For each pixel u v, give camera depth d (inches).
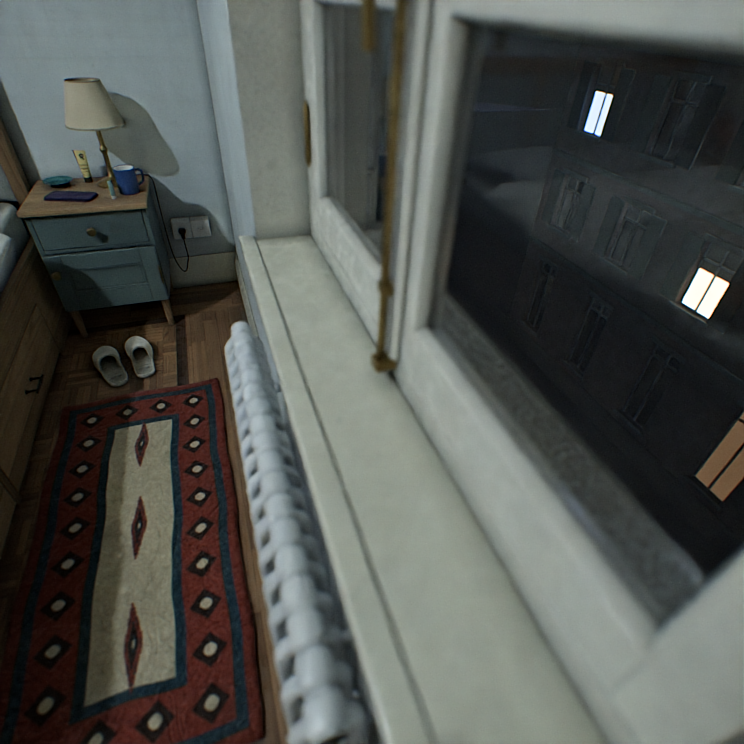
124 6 68.36
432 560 20.58
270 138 40.79
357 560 20.46
